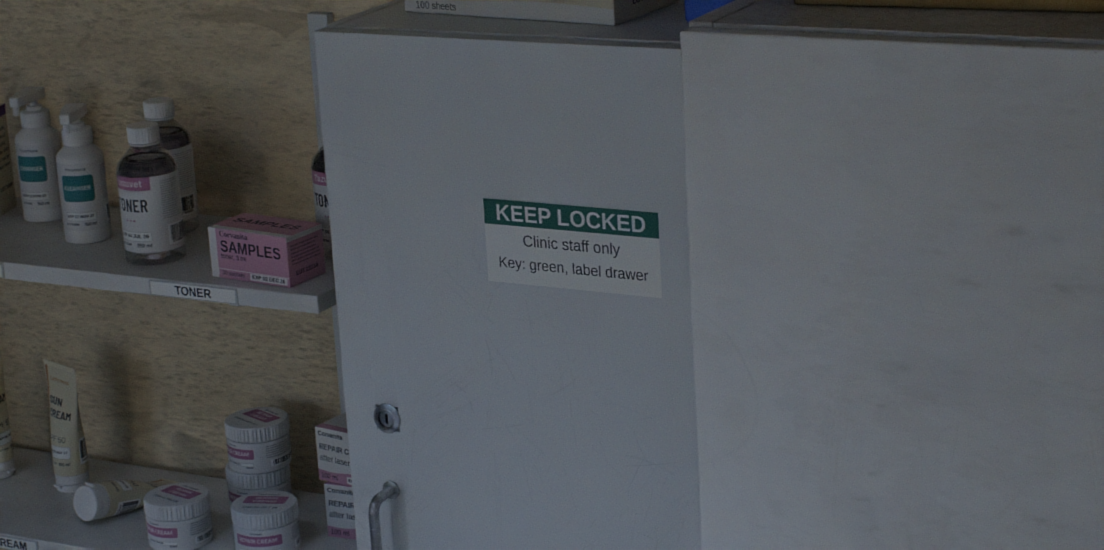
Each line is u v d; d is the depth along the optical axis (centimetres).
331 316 259.8
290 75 253.8
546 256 214.1
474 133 214.2
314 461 266.3
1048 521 166.0
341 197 222.8
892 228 165.5
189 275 240.0
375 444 228.7
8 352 283.2
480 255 217.4
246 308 264.9
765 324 172.1
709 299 173.7
